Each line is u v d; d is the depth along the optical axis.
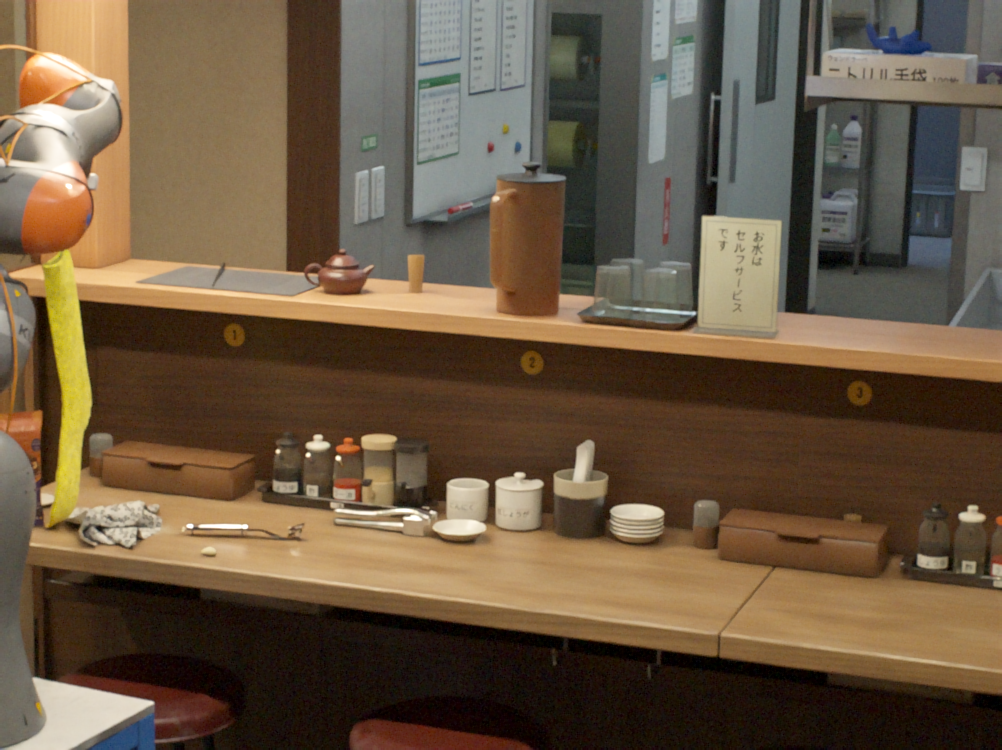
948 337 3.658
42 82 3.540
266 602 3.944
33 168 3.229
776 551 3.622
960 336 3.669
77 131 3.438
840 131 12.366
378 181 5.345
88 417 3.810
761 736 3.860
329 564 3.584
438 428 3.955
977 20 6.108
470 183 5.958
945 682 3.186
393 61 5.401
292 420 4.050
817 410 3.717
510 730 3.643
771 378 3.733
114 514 3.739
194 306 3.928
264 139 5.195
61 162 3.288
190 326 4.083
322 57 5.093
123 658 3.945
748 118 8.419
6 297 3.137
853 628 3.324
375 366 3.973
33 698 3.169
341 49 5.100
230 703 3.796
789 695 3.616
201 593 3.986
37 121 3.377
